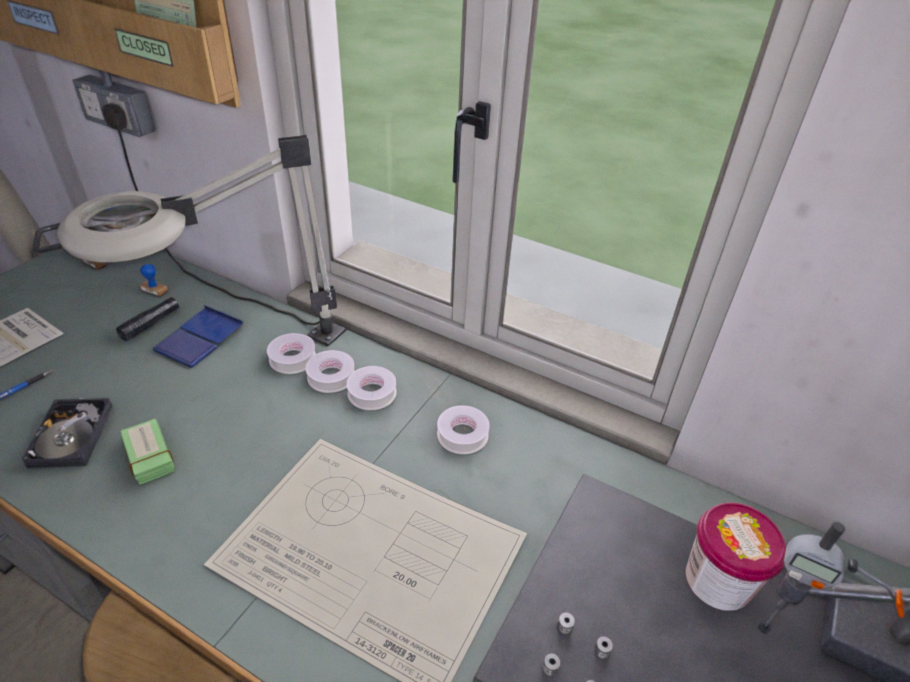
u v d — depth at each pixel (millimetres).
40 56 1531
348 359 1354
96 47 1243
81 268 1608
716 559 847
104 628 1160
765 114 881
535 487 1159
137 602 978
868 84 758
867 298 892
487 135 1093
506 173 1137
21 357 1360
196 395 1297
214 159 1421
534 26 973
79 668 1639
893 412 964
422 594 997
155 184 1585
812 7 781
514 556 1047
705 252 1033
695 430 1170
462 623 965
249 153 1354
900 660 821
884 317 895
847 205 840
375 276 1458
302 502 1112
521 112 1062
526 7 961
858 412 992
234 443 1208
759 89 868
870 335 918
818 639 881
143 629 1163
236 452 1192
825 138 810
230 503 1109
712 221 1000
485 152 1120
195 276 1593
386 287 1457
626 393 1264
